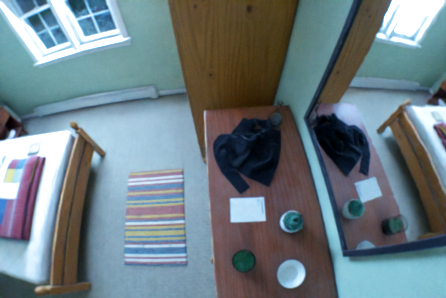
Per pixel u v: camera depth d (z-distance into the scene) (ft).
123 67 6.894
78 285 4.078
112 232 5.528
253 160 2.958
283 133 3.205
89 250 5.180
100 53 6.157
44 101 7.537
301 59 2.781
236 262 2.101
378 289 1.292
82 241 5.312
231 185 2.779
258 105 4.513
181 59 3.265
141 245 5.348
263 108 3.481
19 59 5.347
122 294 4.563
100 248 5.241
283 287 2.060
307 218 2.500
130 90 7.815
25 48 5.028
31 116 8.146
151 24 5.593
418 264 0.931
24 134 7.651
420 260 0.921
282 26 2.818
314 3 2.063
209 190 2.747
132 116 7.888
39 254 3.349
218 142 3.105
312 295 1.975
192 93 4.011
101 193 6.193
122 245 5.335
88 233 5.463
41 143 4.934
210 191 2.740
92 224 5.626
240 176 2.836
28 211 3.688
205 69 3.507
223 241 2.391
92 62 6.408
